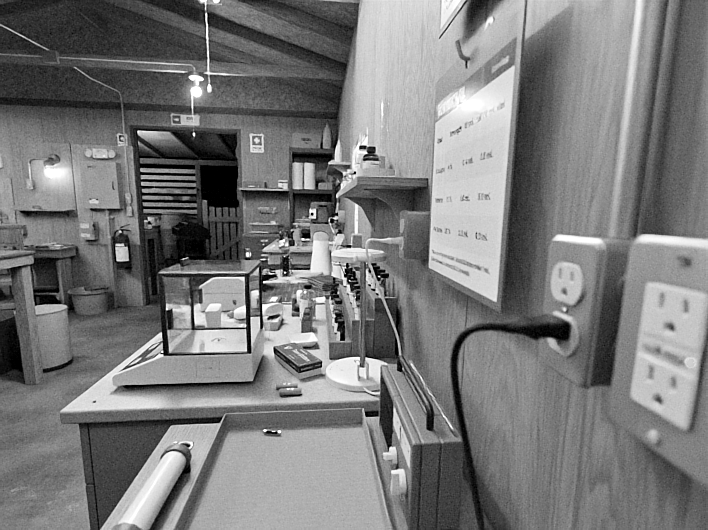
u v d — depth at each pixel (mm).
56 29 3911
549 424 371
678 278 184
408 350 942
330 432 678
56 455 1755
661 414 191
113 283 4282
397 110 1071
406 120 963
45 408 2160
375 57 1473
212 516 489
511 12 389
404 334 985
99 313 4086
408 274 942
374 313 1021
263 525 476
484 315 515
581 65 326
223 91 4230
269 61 3677
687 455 180
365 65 1776
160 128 4142
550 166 369
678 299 182
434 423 496
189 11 3000
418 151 849
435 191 639
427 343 780
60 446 1821
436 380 721
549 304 291
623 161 257
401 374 644
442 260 604
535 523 395
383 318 1025
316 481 555
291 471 576
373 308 1037
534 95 397
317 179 4408
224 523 478
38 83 4027
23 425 1990
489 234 439
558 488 357
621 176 259
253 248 4035
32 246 3988
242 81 4234
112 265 4252
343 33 2585
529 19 406
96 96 4105
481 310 524
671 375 186
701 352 177
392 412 581
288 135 4295
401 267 1020
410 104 922
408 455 473
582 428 325
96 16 3798
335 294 1340
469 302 565
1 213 4101
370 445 602
